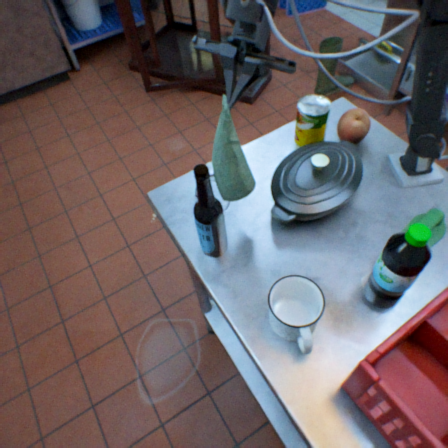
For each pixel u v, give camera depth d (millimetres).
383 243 733
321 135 870
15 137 2355
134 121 2368
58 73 2622
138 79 2640
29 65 2431
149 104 2461
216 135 673
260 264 723
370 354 477
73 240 1853
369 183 824
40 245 1848
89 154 2215
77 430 1352
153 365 1470
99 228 1886
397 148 881
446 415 540
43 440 1341
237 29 569
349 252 726
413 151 770
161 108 2428
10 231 1913
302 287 634
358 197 803
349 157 784
